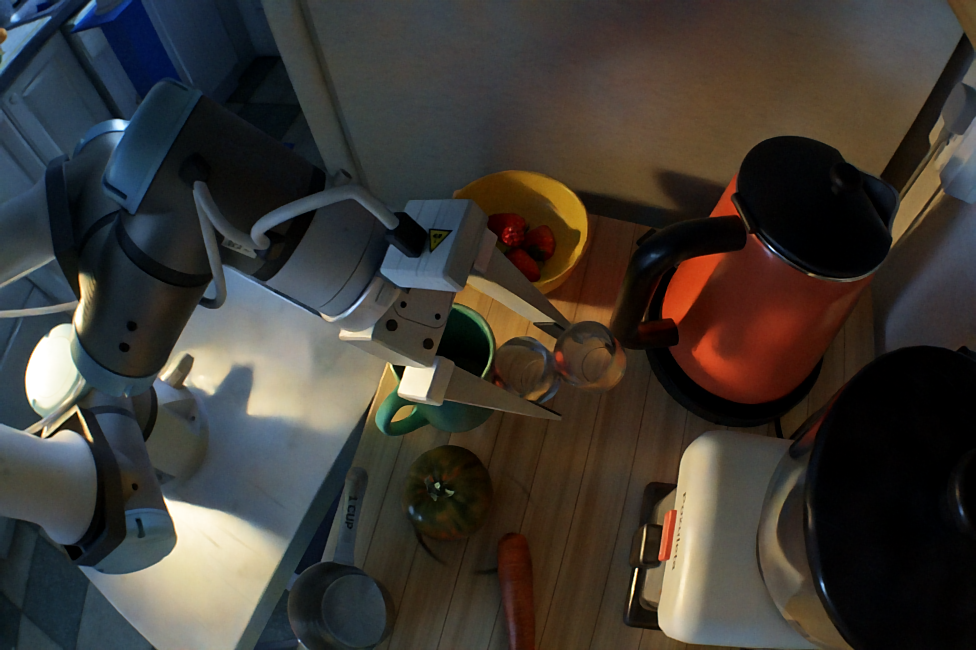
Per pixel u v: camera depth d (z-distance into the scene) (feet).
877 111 1.452
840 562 0.538
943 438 0.583
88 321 0.740
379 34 1.713
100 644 3.712
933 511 0.544
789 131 1.661
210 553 1.651
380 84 1.935
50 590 3.880
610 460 1.607
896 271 1.776
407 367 1.086
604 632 1.396
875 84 1.370
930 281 1.514
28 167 3.636
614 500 1.557
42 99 3.539
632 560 1.262
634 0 1.404
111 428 1.240
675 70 1.592
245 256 0.770
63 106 3.844
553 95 1.820
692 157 1.908
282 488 1.760
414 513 1.403
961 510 0.485
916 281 1.612
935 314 1.455
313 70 1.926
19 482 0.827
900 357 0.645
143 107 0.595
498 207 1.908
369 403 1.894
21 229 0.780
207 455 1.804
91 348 0.752
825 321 1.192
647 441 1.628
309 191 0.790
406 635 1.393
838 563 0.538
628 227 1.950
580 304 1.822
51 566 3.996
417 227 0.733
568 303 1.824
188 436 1.715
